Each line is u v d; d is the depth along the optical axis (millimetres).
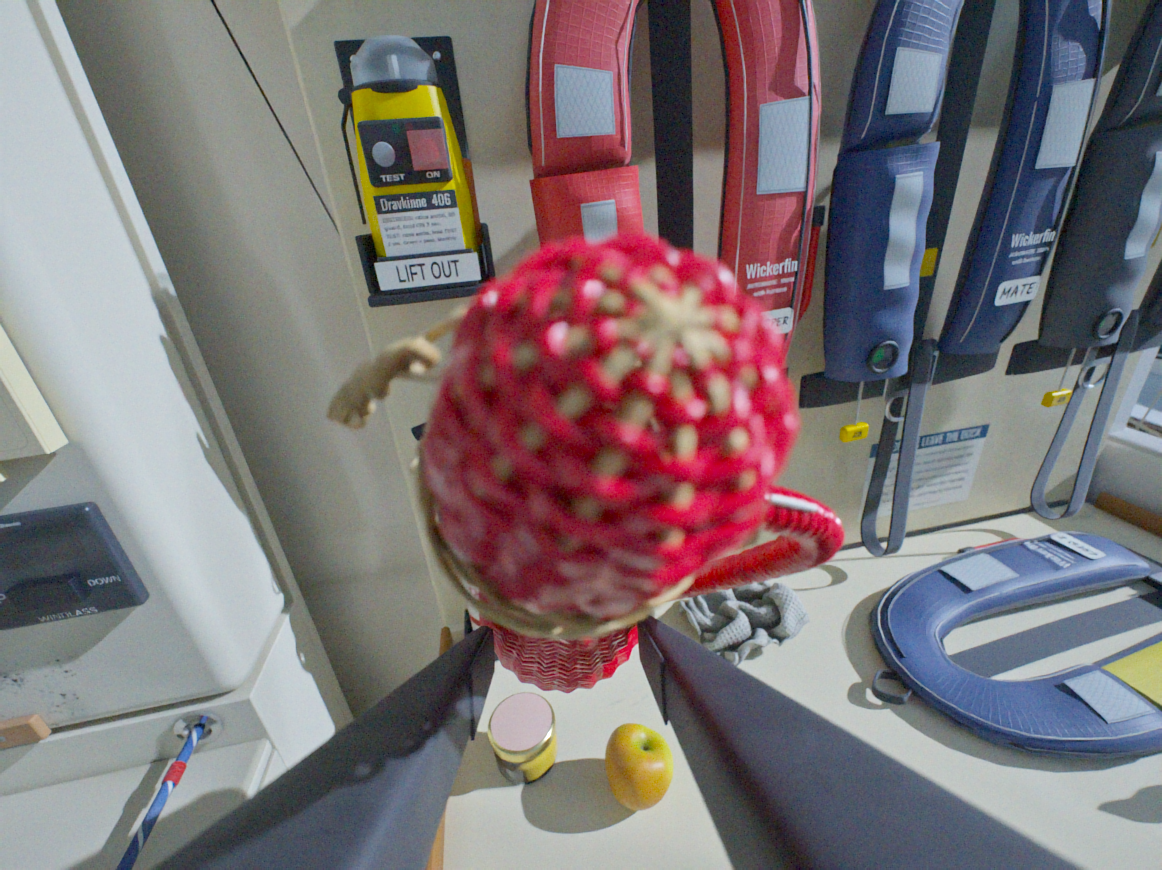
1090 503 844
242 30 469
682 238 497
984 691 524
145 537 408
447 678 124
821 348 637
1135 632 606
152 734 487
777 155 440
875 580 722
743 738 87
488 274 459
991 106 553
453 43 440
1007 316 563
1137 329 633
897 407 644
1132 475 802
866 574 734
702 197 534
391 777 82
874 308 517
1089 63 465
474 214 438
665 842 449
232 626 481
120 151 487
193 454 463
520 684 613
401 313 523
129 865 386
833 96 517
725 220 472
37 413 342
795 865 61
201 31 463
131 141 486
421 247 422
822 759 79
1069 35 455
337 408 77
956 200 590
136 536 404
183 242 527
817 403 605
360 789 79
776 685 582
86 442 369
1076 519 807
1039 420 762
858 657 607
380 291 447
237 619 491
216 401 515
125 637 439
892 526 674
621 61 397
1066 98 470
